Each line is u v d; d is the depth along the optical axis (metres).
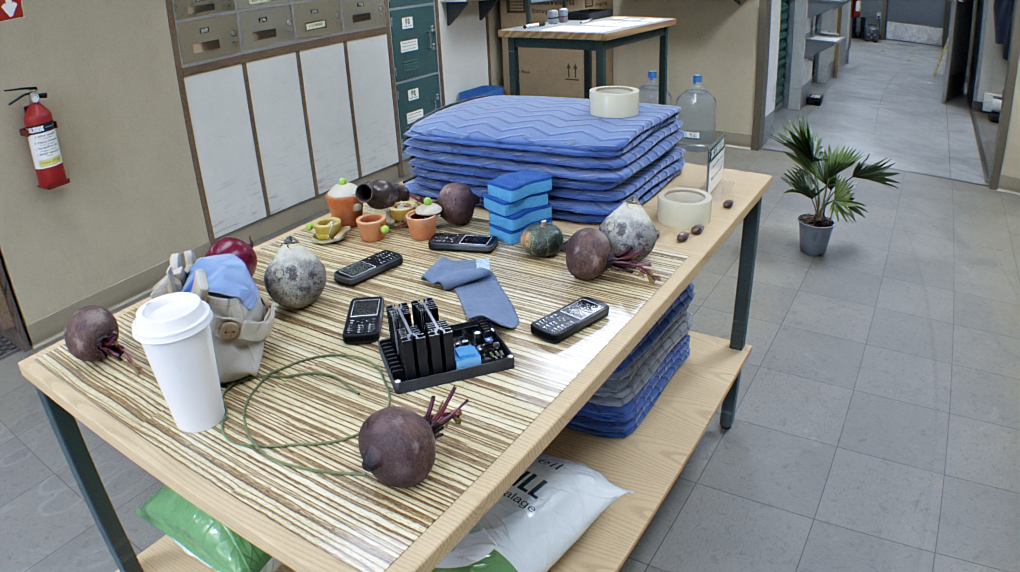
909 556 1.394
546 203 1.274
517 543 1.002
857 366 2.110
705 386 1.623
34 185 2.310
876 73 7.463
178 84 2.756
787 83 5.503
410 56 3.966
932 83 6.990
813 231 2.830
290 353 0.939
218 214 3.086
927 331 2.272
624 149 1.288
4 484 1.707
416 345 0.834
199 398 0.762
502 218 1.243
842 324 2.355
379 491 0.687
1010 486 1.539
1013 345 2.140
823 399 1.968
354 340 0.948
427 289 1.102
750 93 4.295
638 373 1.465
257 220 3.304
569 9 4.236
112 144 2.559
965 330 2.258
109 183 2.585
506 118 1.448
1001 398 1.879
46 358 0.941
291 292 1.015
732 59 4.269
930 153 4.354
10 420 1.991
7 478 1.731
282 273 1.010
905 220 3.236
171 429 0.785
